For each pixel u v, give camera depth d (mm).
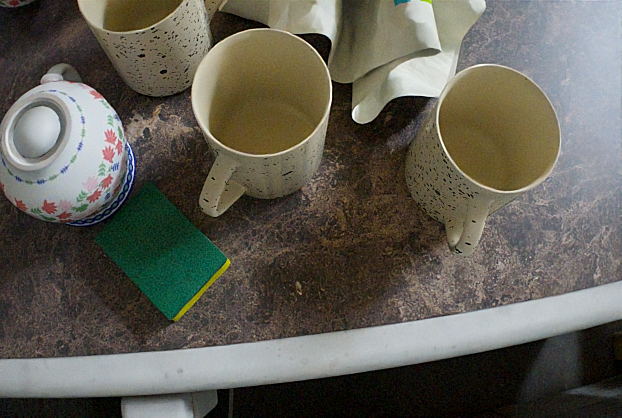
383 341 376
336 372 377
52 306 375
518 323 380
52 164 304
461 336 378
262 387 1176
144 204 369
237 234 390
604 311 384
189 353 371
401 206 397
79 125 315
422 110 415
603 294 386
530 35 434
